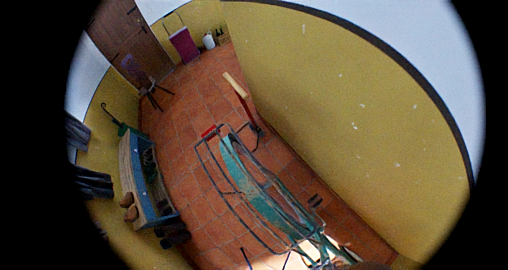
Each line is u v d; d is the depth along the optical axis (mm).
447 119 54
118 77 863
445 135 61
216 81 1466
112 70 697
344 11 113
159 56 1369
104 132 456
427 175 102
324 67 226
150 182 811
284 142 1027
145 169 837
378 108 172
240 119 1198
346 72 189
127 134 672
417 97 95
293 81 355
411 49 72
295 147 871
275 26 244
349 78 192
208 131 348
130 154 596
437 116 70
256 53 416
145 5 576
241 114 1222
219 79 1478
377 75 140
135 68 675
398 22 65
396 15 61
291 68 319
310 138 535
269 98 637
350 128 273
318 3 131
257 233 719
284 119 662
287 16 197
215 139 1114
